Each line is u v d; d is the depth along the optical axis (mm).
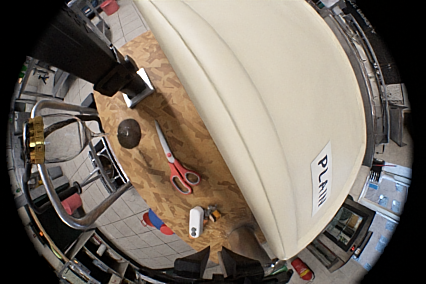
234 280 55
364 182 681
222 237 333
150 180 280
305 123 77
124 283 595
